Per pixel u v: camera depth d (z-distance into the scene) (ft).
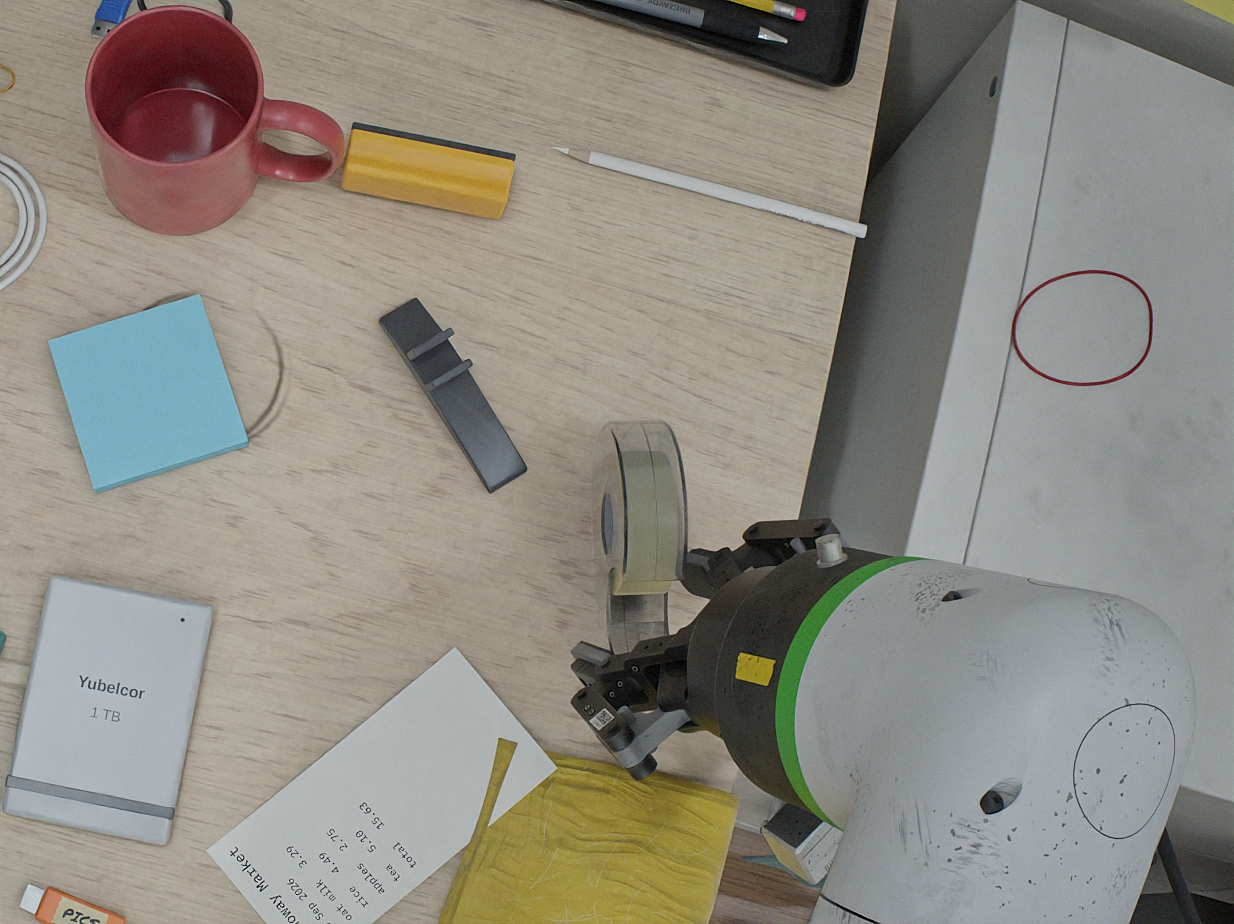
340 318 3.322
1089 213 3.345
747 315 3.321
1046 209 3.346
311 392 3.296
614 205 3.362
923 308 3.570
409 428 3.283
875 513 3.498
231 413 3.253
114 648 3.165
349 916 3.113
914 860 1.972
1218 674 3.170
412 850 3.133
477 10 3.438
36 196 3.360
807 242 3.348
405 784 3.156
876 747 2.096
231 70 3.243
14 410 3.292
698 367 3.303
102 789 3.119
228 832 3.149
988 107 3.459
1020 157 3.365
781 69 3.354
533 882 3.121
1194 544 3.219
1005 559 3.216
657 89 3.407
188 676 3.155
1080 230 3.338
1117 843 1.920
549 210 3.360
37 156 3.384
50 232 3.356
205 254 3.346
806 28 3.424
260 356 3.309
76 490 3.264
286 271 3.339
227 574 3.235
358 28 3.431
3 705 3.192
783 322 3.319
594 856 3.130
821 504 3.968
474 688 3.186
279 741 3.179
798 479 3.262
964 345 3.293
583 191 3.367
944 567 2.239
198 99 3.391
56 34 3.431
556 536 3.245
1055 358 3.289
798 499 3.255
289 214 3.360
